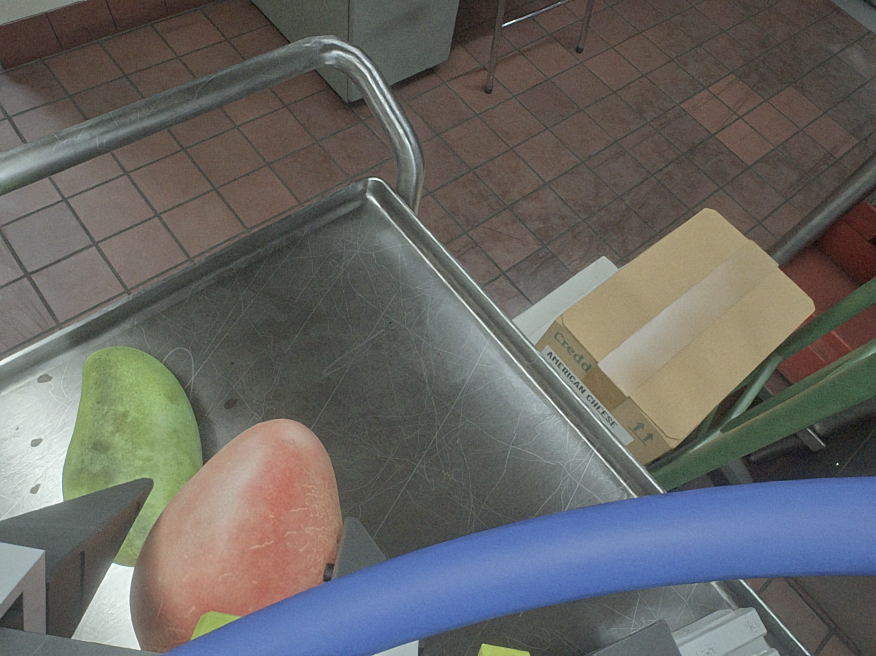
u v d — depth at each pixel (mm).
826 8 2418
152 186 1547
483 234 1646
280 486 195
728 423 802
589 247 1684
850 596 1238
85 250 1438
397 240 506
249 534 184
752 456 1437
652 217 1771
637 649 349
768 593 1331
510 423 449
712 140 1961
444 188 1696
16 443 389
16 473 381
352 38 1538
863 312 1397
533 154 1808
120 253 1449
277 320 456
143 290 426
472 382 459
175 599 180
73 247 1436
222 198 1564
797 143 2022
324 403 433
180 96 397
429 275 495
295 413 426
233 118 1688
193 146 1623
